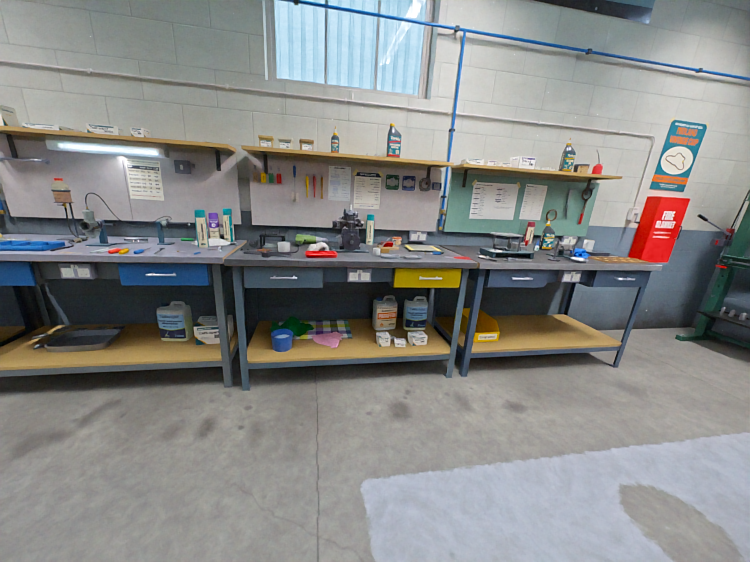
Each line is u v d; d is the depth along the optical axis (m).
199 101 1.980
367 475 1.406
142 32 1.824
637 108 2.534
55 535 1.101
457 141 2.353
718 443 1.725
